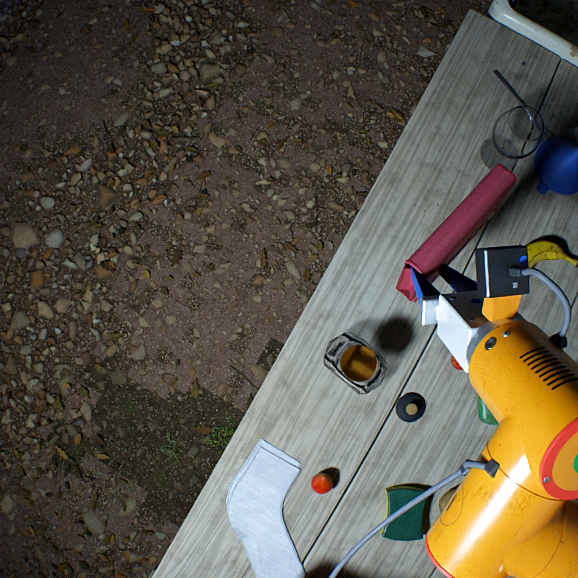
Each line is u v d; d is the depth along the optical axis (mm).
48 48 1974
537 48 1000
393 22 1948
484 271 458
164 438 1769
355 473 922
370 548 888
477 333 476
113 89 1939
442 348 929
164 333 1812
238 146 1878
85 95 1936
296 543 892
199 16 1974
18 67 1969
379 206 965
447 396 918
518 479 366
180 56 1952
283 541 889
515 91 988
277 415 922
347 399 923
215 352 1803
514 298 464
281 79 1925
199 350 1805
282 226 1856
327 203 1863
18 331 1842
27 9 2017
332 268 952
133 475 1756
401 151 977
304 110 1907
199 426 1759
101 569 1709
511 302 466
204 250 1848
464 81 993
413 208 963
